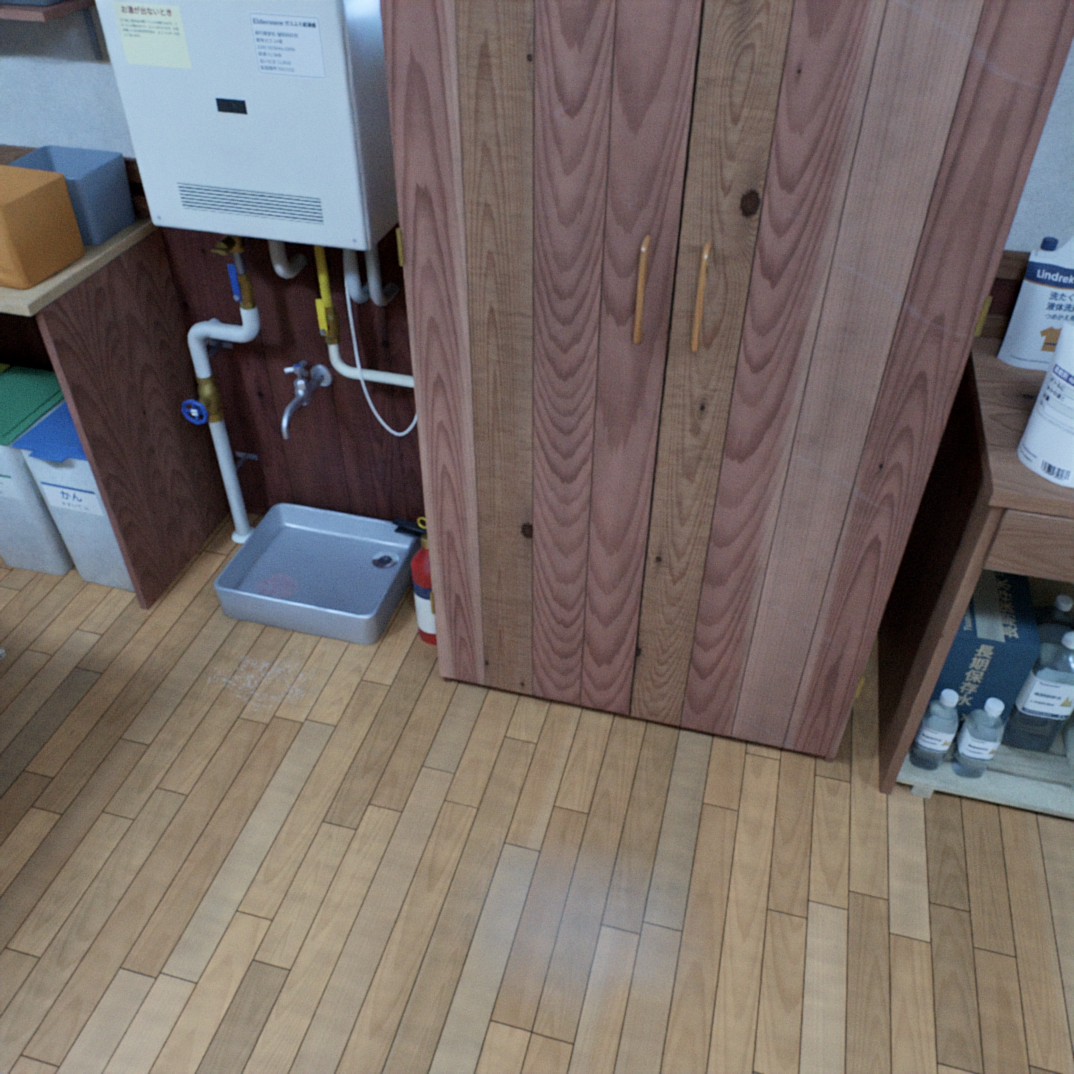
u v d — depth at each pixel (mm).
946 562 1780
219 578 2381
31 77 2079
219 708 2197
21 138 2180
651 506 1784
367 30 1677
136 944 1769
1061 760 2036
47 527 2436
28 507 2377
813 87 1253
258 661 2309
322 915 1814
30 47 2035
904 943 1779
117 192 2101
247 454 2601
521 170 1424
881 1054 1629
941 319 1399
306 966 1739
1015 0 1139
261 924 1800
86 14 1953
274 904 1831
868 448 1562
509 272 1532
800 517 1681
